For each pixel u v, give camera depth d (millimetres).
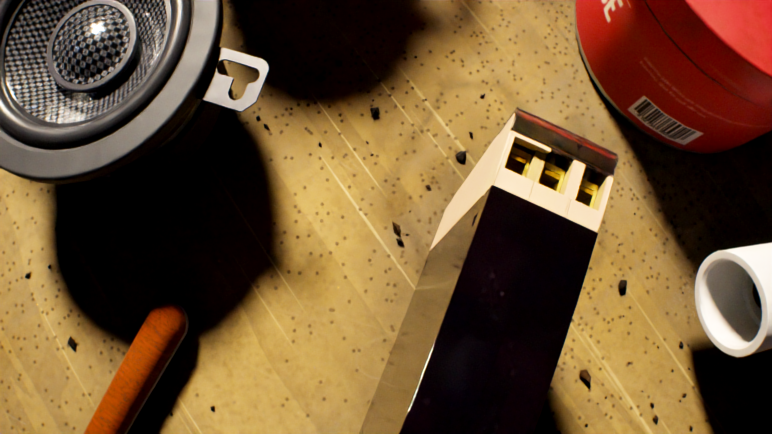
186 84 130
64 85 138
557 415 165
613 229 178
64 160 125
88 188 174
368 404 164
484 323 82
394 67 186
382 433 100
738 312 151
